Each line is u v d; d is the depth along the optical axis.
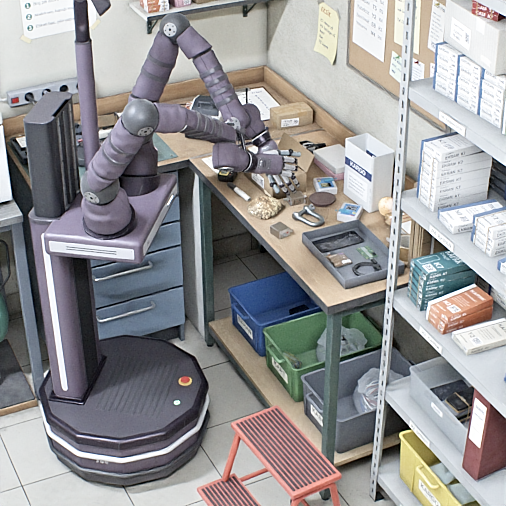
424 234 3.196
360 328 4.068
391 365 3.900
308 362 4.058
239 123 3.284
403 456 3.453
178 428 3.597
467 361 2.892
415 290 3.099
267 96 4.392
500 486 2.973
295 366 3.985
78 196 3.393
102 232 3.162
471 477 3.008
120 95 4.259
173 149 3.997
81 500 3.618
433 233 2.856
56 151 3.203
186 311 4.508
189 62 4.360
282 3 4.252
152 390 3.735
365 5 3.639
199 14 4.270
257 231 3.495
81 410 3.641
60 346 3.551
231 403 4.064
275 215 3.580
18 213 3.602
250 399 4.084
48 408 3.649
